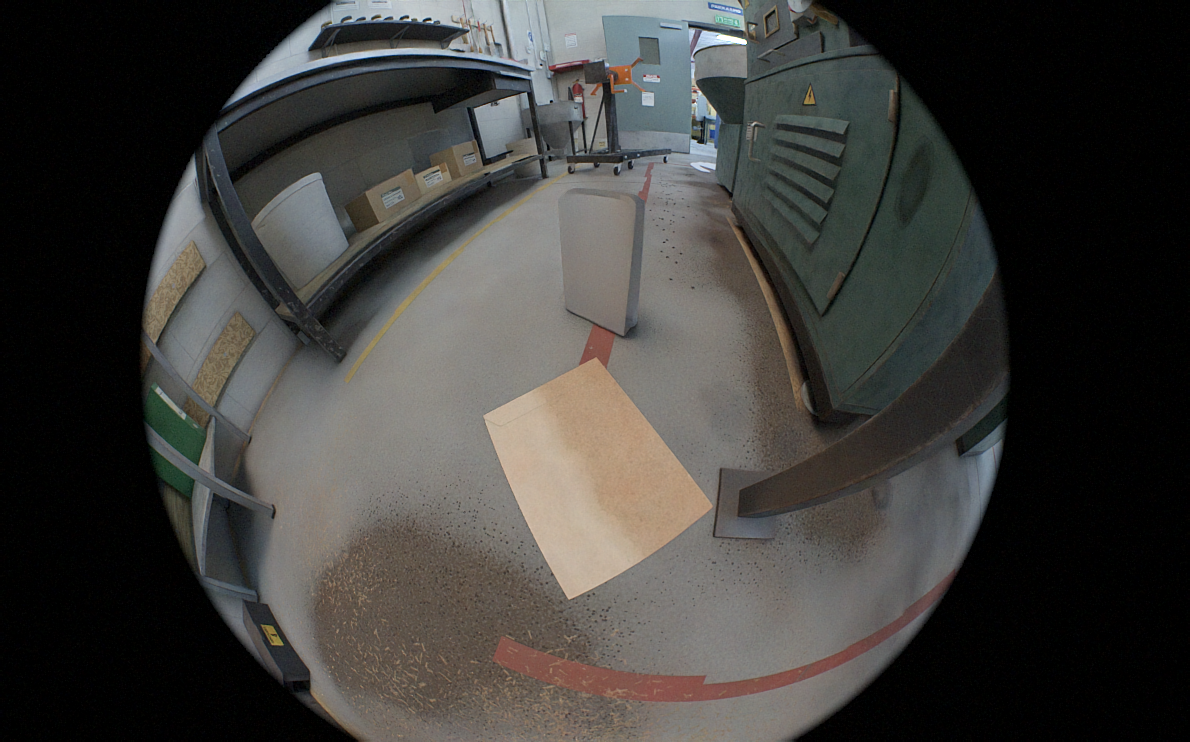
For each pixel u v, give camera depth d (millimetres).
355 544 254
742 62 357
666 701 100
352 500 307
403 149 901
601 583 231
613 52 1400
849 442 105
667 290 550
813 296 313
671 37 1079
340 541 252
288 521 250
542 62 1594
